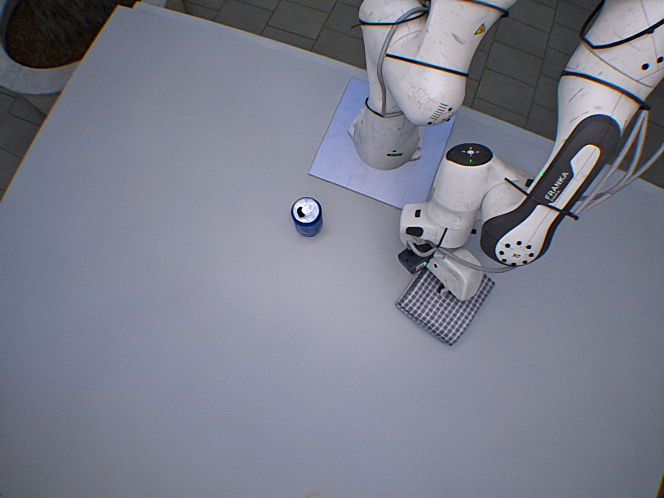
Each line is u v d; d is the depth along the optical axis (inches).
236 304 34.92
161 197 36.95
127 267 35.56
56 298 34.93
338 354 34.06
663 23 14.79
